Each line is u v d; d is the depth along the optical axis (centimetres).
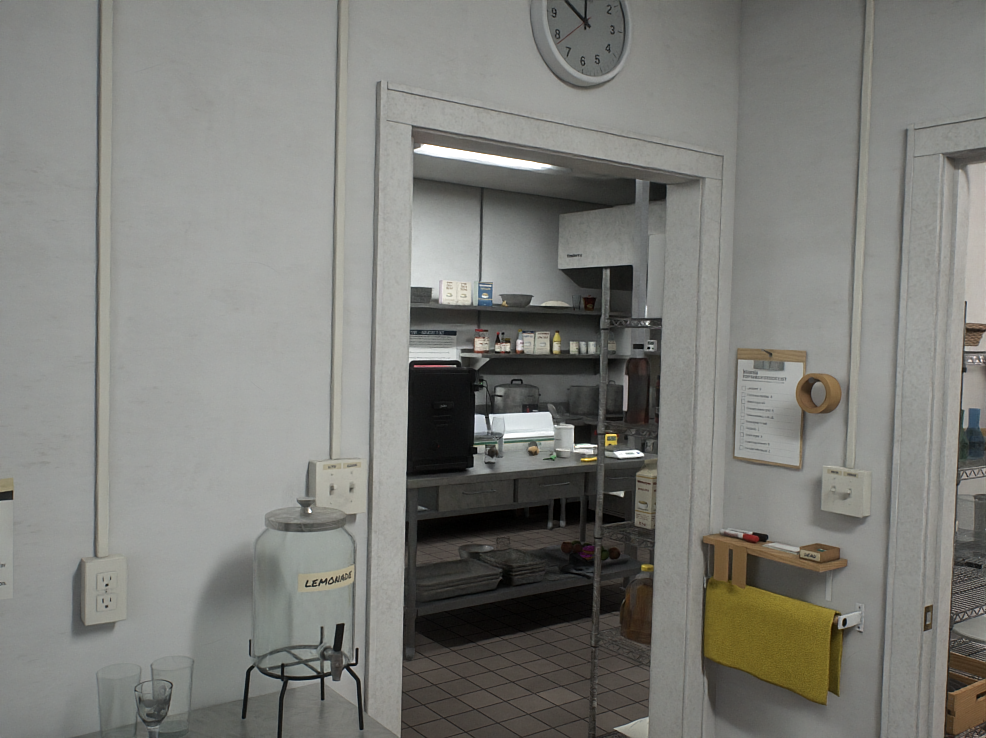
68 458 164.8
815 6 245.6
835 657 236.0
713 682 272.8
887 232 229.4
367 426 200.2
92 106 164.2
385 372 200.5
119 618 167.5
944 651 228.8
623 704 401.4
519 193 788.6
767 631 246.2
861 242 233.6
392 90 198.0
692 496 262.3
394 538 204.0
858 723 236.4
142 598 173.7
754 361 260.2
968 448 302.0
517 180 726.2
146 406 172.4
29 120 158.4
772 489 257.3
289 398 189.2
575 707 396.8
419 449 450.6
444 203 744.4
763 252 259.4
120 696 172.2
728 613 257.0
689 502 262.6
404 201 201.2
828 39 242.5
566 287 824.9
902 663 225.3
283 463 189.1
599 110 235.0
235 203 180.4
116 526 170.3
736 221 266.9
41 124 159.5
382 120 196.4
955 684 287.5
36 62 158.6
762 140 259.5
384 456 201.4
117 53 166.2
